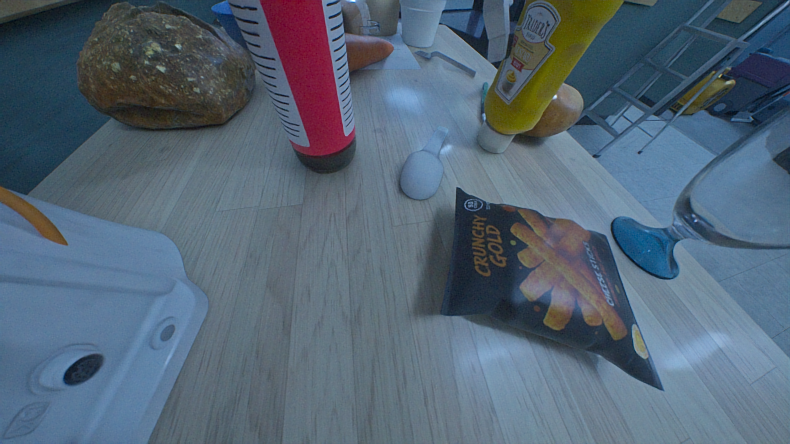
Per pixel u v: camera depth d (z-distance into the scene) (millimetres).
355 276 130
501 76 175
